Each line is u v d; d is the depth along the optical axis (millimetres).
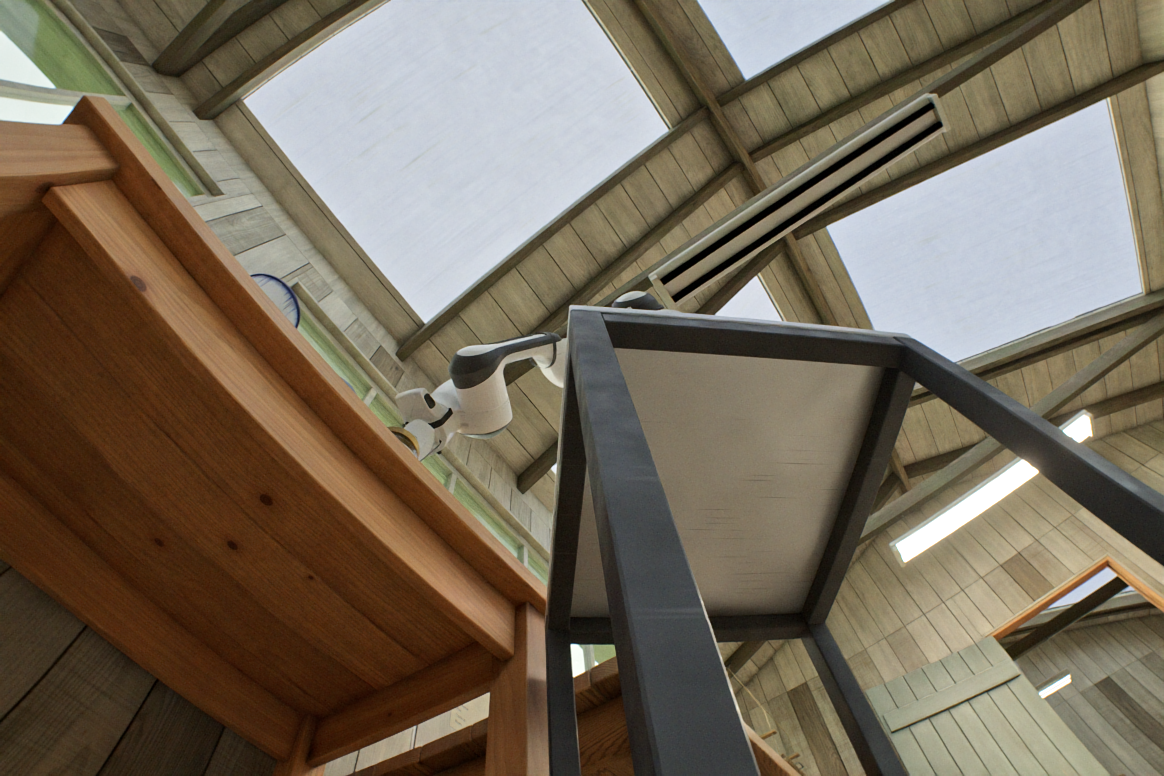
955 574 3158
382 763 860
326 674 819
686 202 2700
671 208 2713
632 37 2480
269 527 693
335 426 639
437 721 1244
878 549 3676
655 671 172
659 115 2641
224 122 1900
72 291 540
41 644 617
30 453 623
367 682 829
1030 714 2265
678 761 142
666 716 156
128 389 597
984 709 2393
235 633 774
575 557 642
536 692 644
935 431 3450
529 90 2386
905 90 2364
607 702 769
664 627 189
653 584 209
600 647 2823
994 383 3126
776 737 3087
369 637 785
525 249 2376
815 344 551
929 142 2471
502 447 2587
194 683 724
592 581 697
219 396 517
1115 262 2515
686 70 2494
